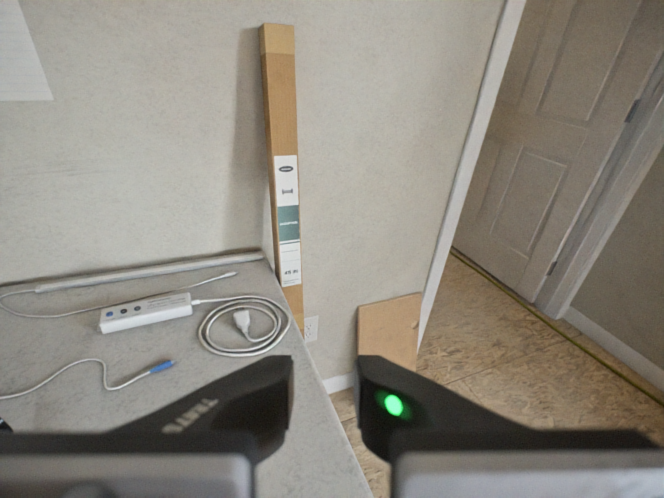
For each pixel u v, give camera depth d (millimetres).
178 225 775
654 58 1284
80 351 557
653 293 1496
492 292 2034
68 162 631
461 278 2134
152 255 788
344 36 704
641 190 1482
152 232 760
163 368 538
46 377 512
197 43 614
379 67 767
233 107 692
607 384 1515
